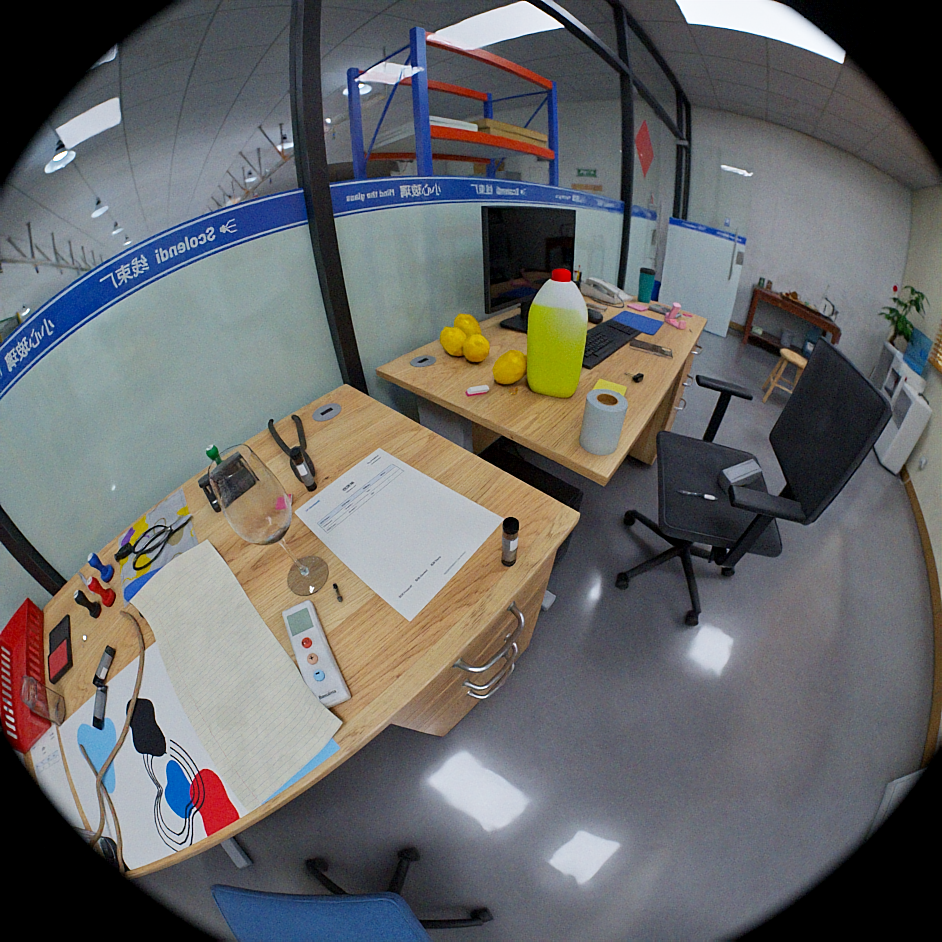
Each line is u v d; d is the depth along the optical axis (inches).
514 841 19.98
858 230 54.95
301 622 14.53
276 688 12.17
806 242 81.98
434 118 33.64
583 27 24.27
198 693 10.90
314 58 12.16
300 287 26.92
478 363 36.05
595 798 23.19
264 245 22.35
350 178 77.76
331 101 90.91
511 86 98.23
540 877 15.59
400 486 22.64
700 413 77.57
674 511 32.71
